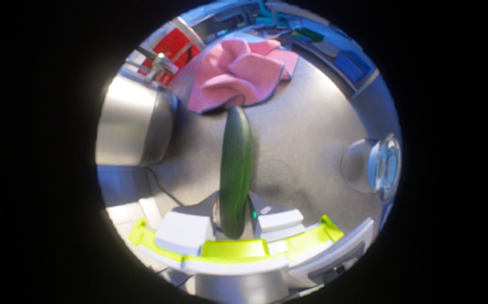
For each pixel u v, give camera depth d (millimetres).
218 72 143
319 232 55
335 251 77
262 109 138
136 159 120
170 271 85
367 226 58
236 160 106
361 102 656
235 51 129
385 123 469
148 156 140
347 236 79
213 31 1192
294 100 125
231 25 1178
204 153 163
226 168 107
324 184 108
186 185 175
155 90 120
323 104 112
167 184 198
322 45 588
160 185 211
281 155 128
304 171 118
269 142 133
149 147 133
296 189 119
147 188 227
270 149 133
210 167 158
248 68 125
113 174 114
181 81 213
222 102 143
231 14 654
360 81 481
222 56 129
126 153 91
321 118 113
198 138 169
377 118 551
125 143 83
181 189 180
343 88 745
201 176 163
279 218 67
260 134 137
